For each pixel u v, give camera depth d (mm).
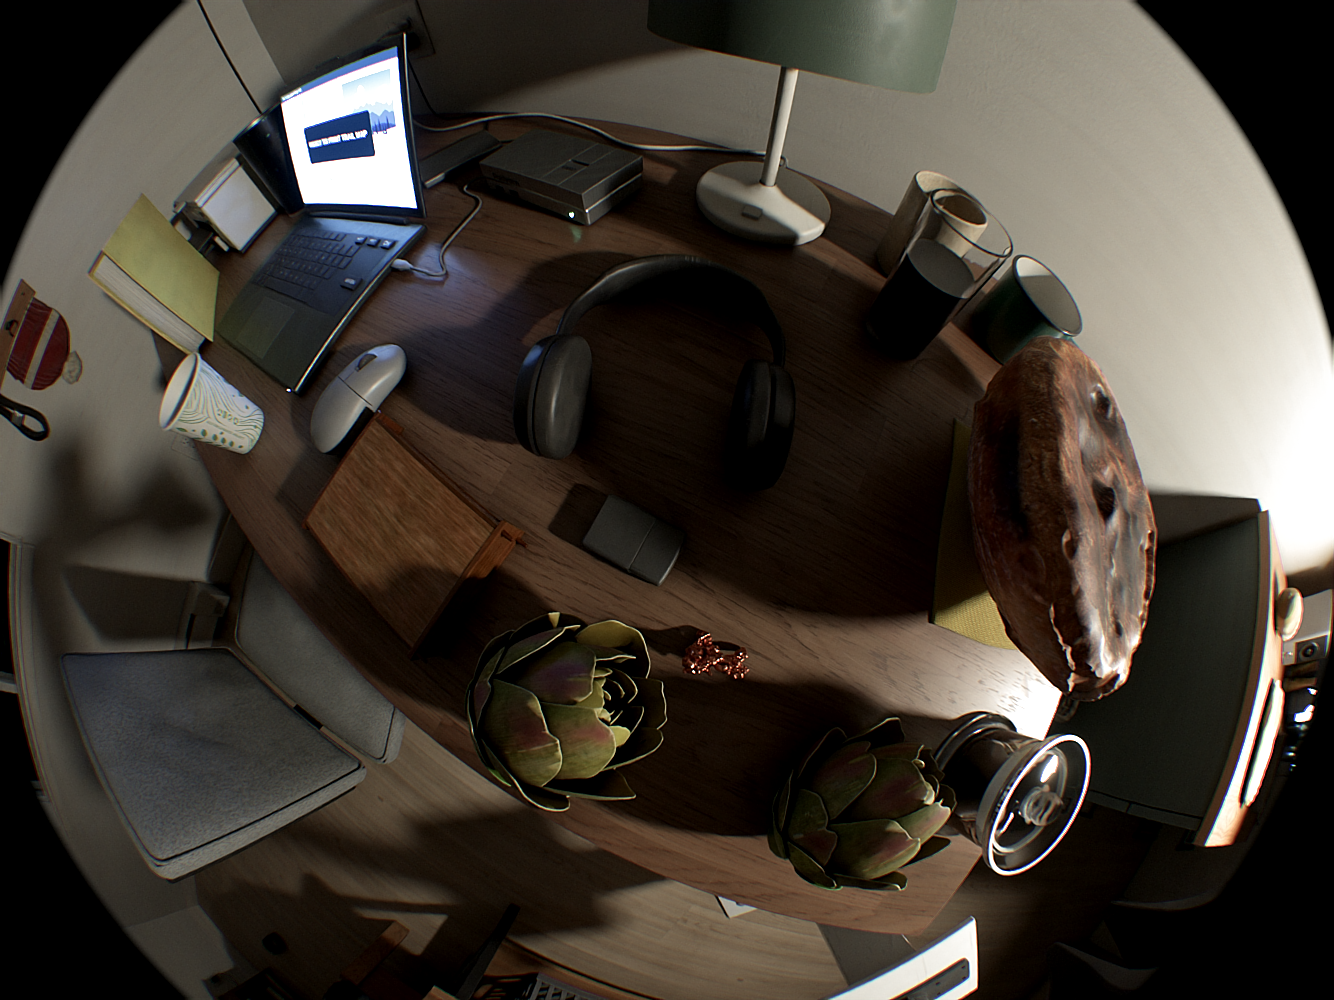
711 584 265
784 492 279
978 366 304
